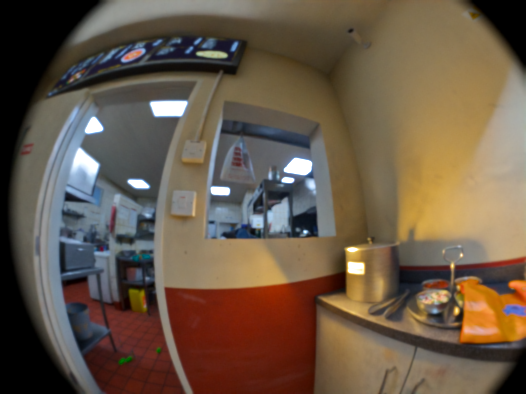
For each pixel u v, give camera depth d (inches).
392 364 8.44
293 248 24.12
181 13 13.49
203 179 20.82
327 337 19.15
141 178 128.60
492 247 7.88
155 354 27.91
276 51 35.04
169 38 18.69
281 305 21.31
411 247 21.60
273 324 20.08
